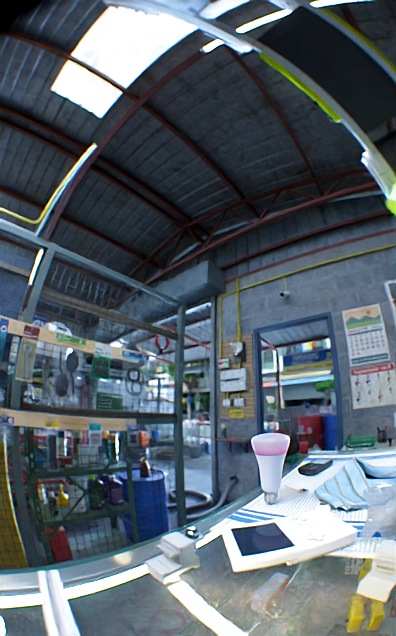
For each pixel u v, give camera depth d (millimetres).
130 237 3204
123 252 3476
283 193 2403
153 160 1966
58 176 1784
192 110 1323
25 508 582
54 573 82
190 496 2381
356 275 1984
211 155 1920
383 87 57
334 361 1976
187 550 162
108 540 1058
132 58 629
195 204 2784
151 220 3005
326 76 68
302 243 2501
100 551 901
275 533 206
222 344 2770
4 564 340
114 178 2128
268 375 16418
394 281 1748
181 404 1634
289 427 5331
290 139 1590
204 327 5237
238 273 2990
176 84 1006
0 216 1768
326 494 315
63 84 636
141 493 1198
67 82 635
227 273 3111
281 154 1808
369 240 1940
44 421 807
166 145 1774
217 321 2917
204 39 548
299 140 1580
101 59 534
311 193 2304
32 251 2605
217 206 2803
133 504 1152
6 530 463
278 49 57
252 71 885
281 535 200
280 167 2002
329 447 4173
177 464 1498
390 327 1718
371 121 85
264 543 186
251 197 2448
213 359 2754
